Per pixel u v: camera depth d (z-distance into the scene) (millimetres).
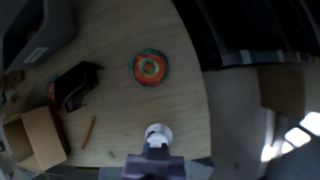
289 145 320
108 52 327
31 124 338
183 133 312
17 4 228
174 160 183
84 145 437
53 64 409
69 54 373
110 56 329
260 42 178
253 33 196
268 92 541
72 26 309
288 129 355
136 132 363
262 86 614
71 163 509
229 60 196
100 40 324
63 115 450
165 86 300
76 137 454
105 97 369
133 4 256
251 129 810
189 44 243
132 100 342
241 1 142
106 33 312
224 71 830
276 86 407
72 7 317
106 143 411
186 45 247
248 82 727
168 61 278
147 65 276
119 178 652
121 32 297
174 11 225
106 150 419
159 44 273
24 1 236
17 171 1761
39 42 268
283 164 376
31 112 339
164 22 247
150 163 161
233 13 249
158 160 159
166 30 254
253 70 657
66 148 472
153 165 161
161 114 323
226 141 977
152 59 275
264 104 636
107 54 330
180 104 297
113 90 354
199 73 256
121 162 410
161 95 310
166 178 146
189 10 286
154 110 327
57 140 392
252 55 153
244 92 778
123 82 337
